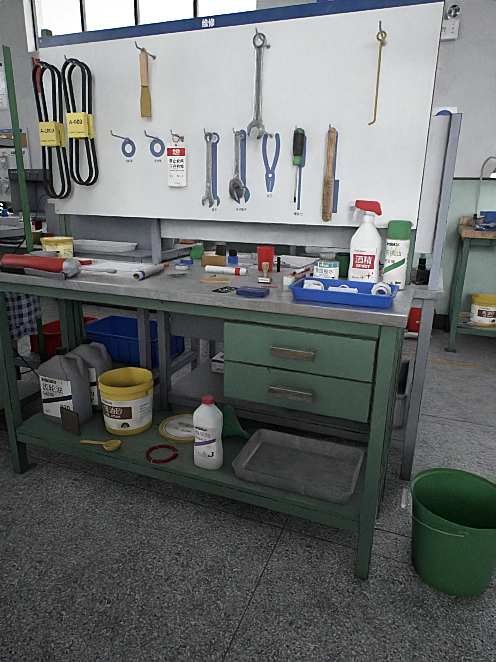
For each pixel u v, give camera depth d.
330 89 1.354
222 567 1.368
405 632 1.176
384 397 1.167
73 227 2.282
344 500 1.330
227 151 1.517
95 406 1.875
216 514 1.591
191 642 1.139
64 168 1.770
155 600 1.254
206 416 1.449
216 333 1.981
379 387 1.165
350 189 1.408
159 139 1.594
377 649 1.130
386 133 1.331
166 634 1.158
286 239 1.725
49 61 1.670
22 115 4.778
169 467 1.509
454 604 1.259
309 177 1.443
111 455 1.584
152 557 1.400
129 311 4.201
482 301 3.211
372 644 1.143
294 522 1.559
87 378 1.761
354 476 1.469
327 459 1.565
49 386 1.740
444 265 3.681
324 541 1.477
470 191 3.477
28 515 1.569
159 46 1.507
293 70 1.377
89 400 1.788
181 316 2.023
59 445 1.665
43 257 1.478
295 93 1.393
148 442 1.655
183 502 1.649
